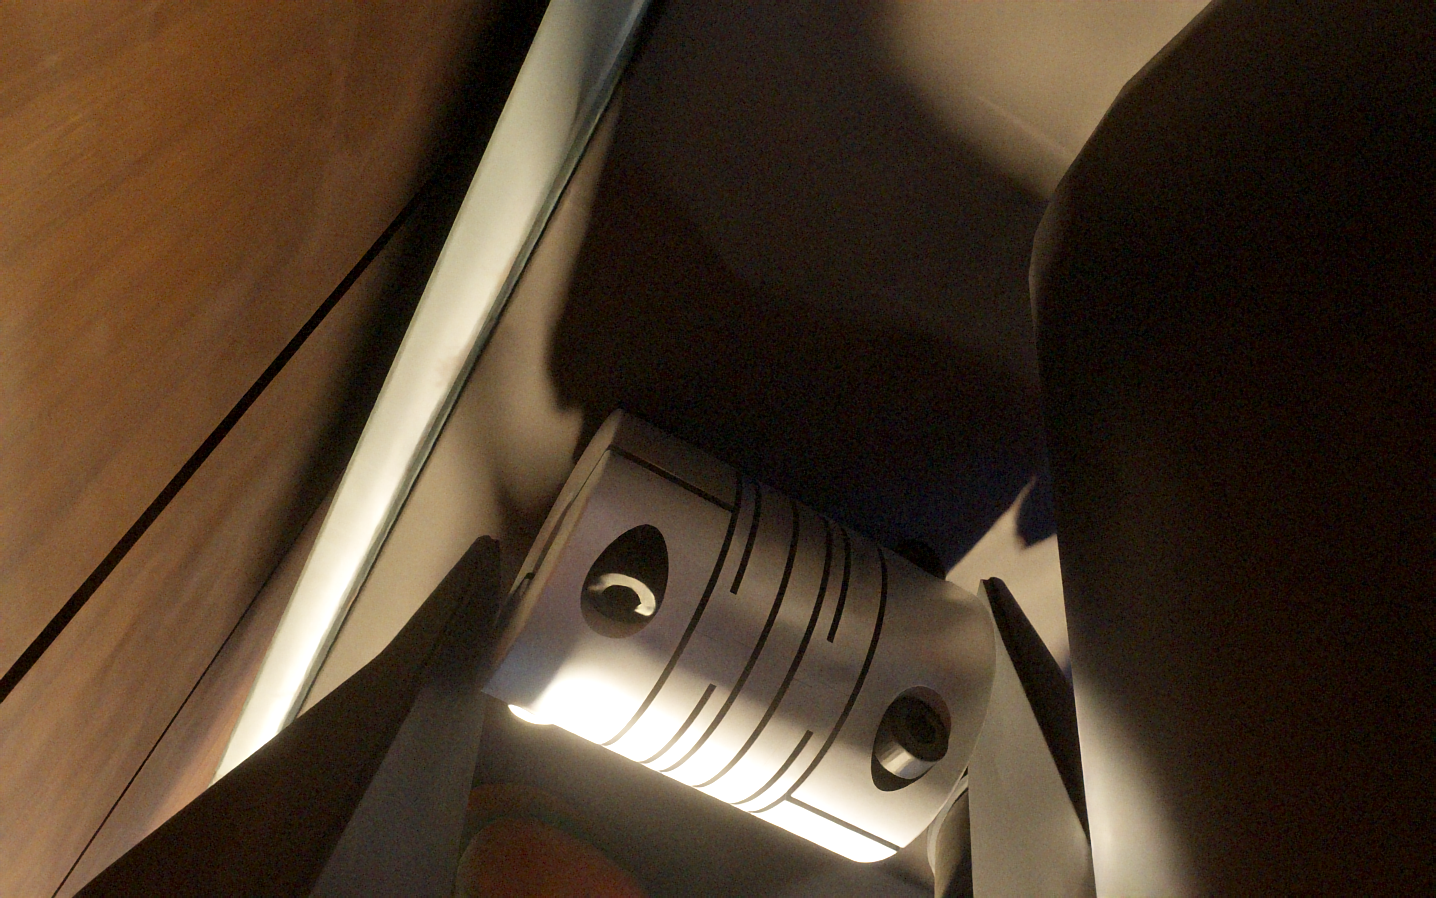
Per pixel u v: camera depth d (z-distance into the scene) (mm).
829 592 126
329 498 390
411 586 179
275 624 448
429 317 129
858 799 127
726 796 132
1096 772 50
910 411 138
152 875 93
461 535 169
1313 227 52
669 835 217
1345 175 52
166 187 100
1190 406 53
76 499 122
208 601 248
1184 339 56
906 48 109
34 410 98
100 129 82
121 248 98
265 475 233
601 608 119
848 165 118
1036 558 151
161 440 143
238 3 94
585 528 117
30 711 149
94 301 98
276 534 301
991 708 137
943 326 129
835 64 111
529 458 155
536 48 106
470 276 124
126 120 86
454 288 126
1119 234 70
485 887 171
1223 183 61
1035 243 87
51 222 83
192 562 205
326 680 202
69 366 101
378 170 184
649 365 141
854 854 136
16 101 70
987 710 129
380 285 247
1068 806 110
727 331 135
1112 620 53
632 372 142
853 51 110
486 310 128
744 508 128
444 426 155
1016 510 146
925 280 126
